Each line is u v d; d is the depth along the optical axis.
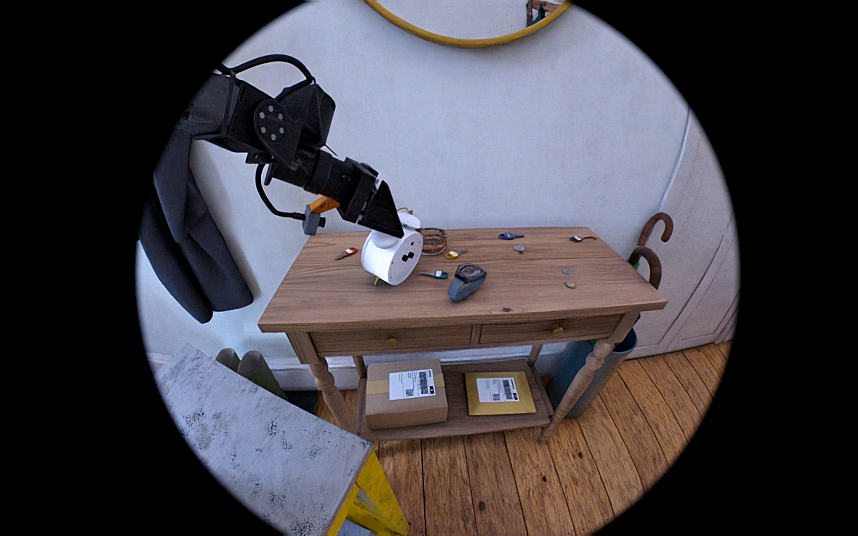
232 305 0.790
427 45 0.504
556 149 0.655
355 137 0.602
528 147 0.649
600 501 0.794
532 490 0.852
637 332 1.183
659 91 0.568
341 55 0.499
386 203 0.391
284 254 0.768
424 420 0.851
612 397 1.139
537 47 0.516
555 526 0.745
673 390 1.141
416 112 0.583
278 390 0.984
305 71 0.260
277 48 0.470
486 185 0.700
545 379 1.231
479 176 0.684
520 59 0.530
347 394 1.156
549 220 0.778
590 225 0.799
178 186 0.525
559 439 0.999
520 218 0.766
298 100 0.300
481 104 0.583
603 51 0.517
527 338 0.559
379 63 0.517
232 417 0.283
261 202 0.669
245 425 0.277
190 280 0.706
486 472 0.908
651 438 0.964
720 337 1.315
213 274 0.726
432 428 0.859
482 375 0.999
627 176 0.710
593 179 0.710
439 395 0.845
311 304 0.475
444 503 0.825
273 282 0.824
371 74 0.528
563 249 0.651
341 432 0.282
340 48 0.491
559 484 0.862
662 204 0.758
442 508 0.812
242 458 0.246
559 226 0.793
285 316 0.448
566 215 0.772
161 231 0.587
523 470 0.910
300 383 1.124
